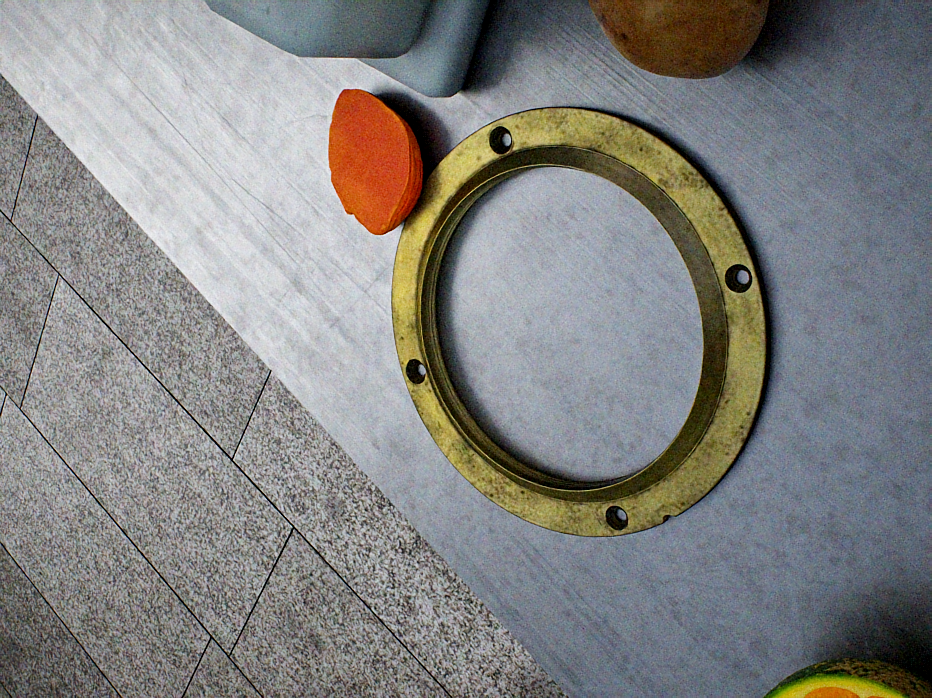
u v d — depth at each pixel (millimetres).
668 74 268
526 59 317
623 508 325
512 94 322
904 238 265
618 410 323
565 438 336
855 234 272
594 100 307
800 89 272
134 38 417
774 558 302
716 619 317
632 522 324
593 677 348
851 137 267
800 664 304
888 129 262
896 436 276
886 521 282
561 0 307
